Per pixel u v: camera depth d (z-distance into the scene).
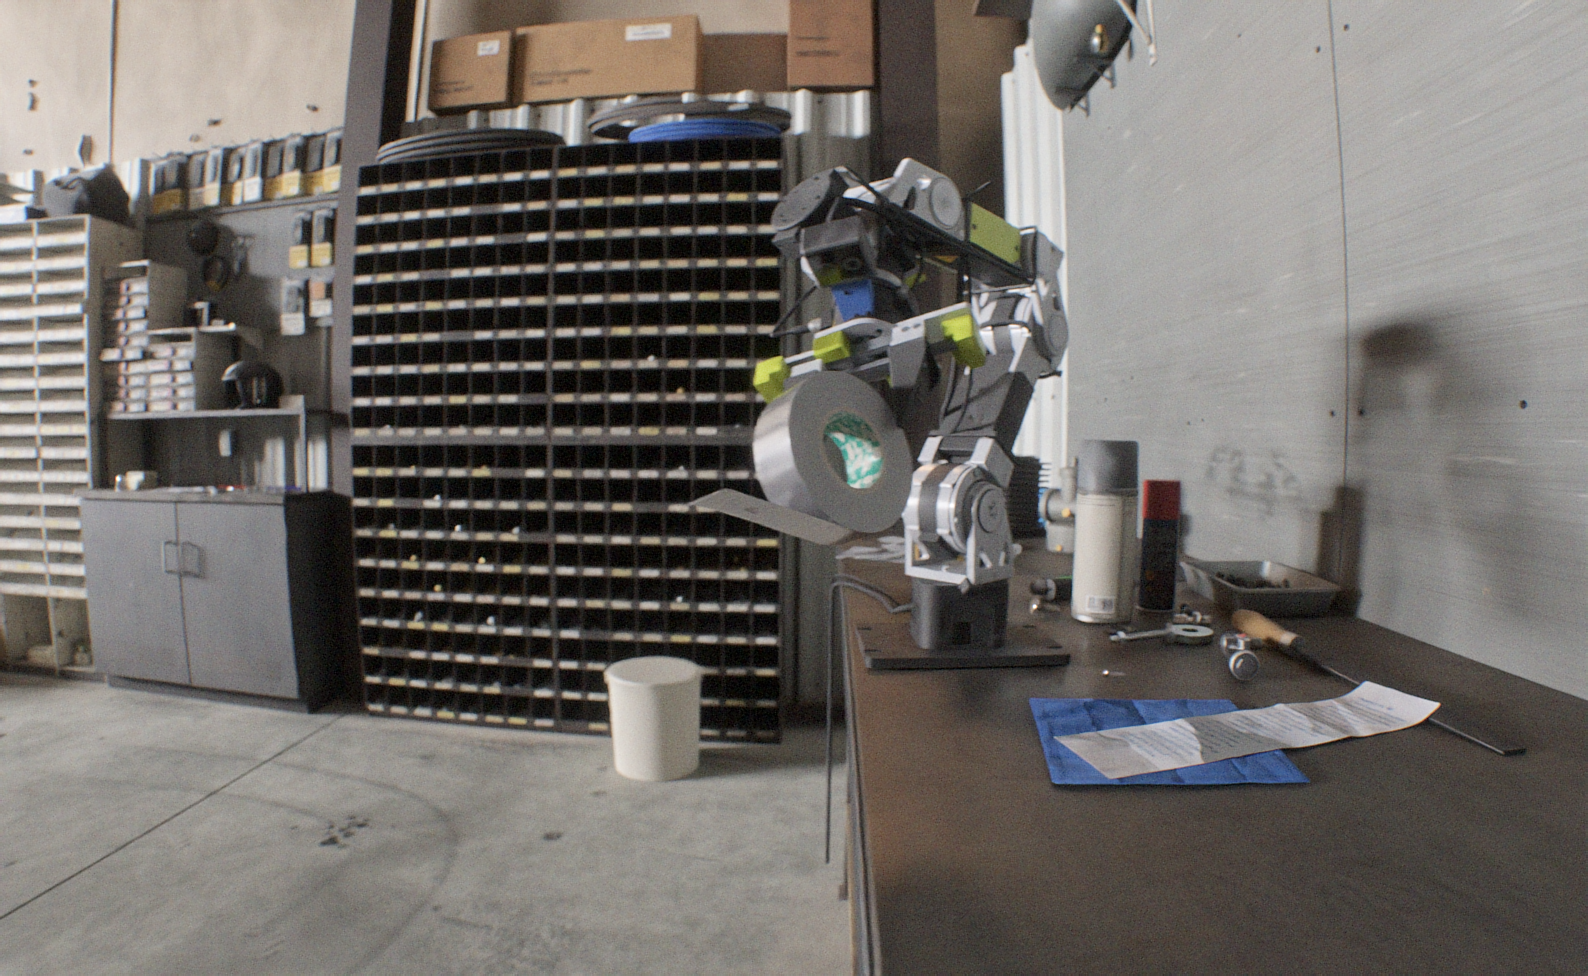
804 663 3.174
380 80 2.960
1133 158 1.511
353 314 2.850
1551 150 0.539
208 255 3.184
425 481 2.909
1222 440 1.178
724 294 2.771
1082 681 0.642
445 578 3.074
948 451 0.744
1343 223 0.831
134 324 2.959
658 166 2.753
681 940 1.680
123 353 2.939
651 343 3.062
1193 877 0.333
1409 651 0.665
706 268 2.790
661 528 3.020
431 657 2.917
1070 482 1.318
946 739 0.526
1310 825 0.367
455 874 1.890
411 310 2.837
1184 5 1.205
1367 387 0.802
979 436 0.721
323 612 3.055
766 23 3.182
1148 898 0.320
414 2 3.140
